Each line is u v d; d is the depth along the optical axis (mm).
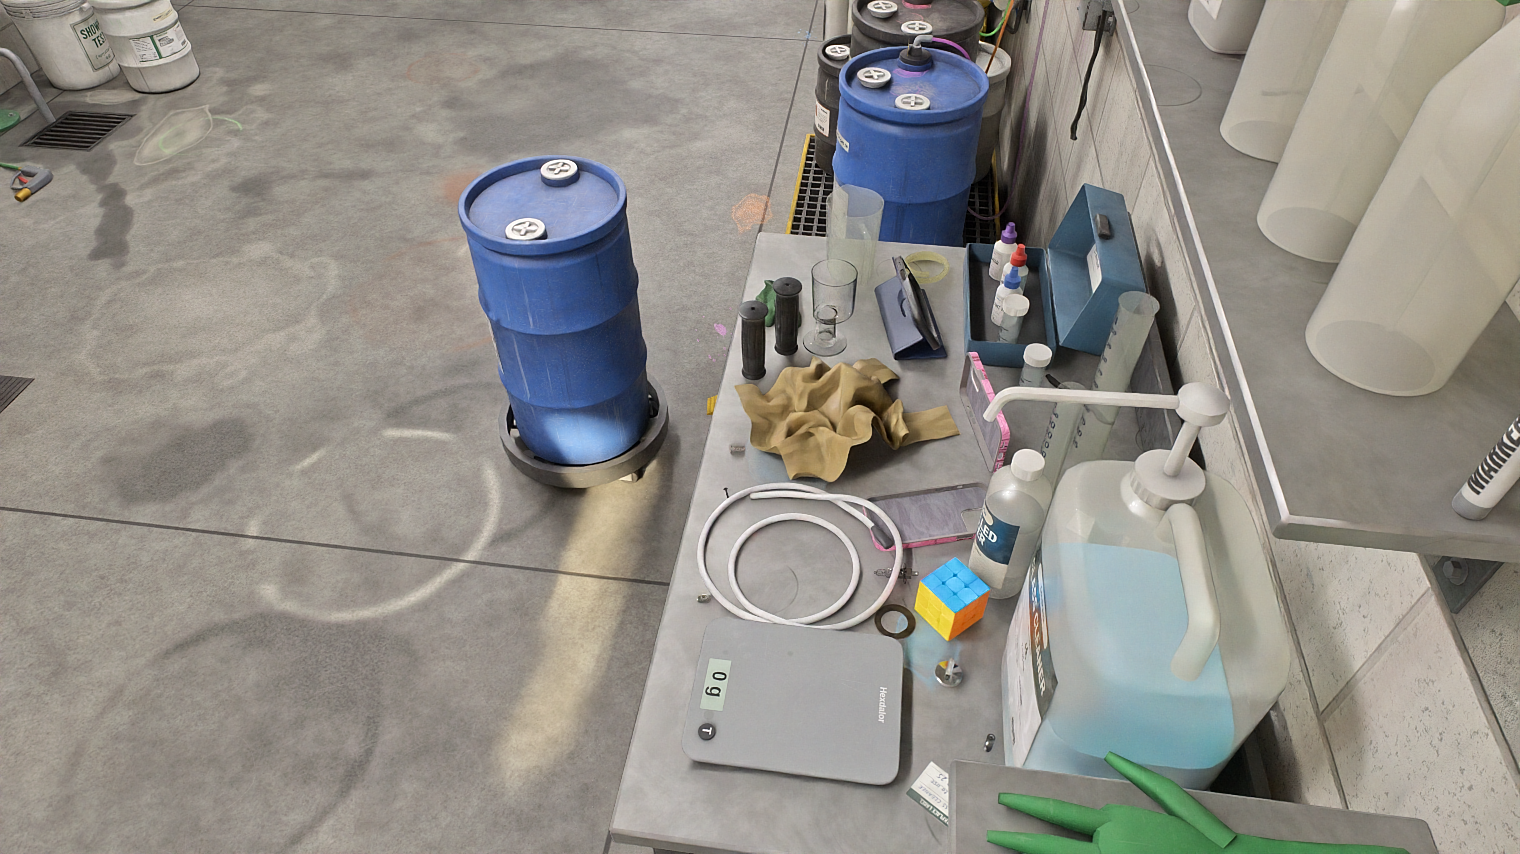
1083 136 2091
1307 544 899
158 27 3751
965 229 2944
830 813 926
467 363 2727
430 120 3745
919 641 1061
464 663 2042
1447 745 669
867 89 2215
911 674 1032
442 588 2179
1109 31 1911
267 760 1889
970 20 2490
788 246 1600
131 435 2526
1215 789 926
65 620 2120
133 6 3664
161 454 2477
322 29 4355
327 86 3953
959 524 1175
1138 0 1013
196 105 3837
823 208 3057
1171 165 778
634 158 3535
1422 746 697
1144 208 1559
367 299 2938
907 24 2423
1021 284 1442
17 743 1916
